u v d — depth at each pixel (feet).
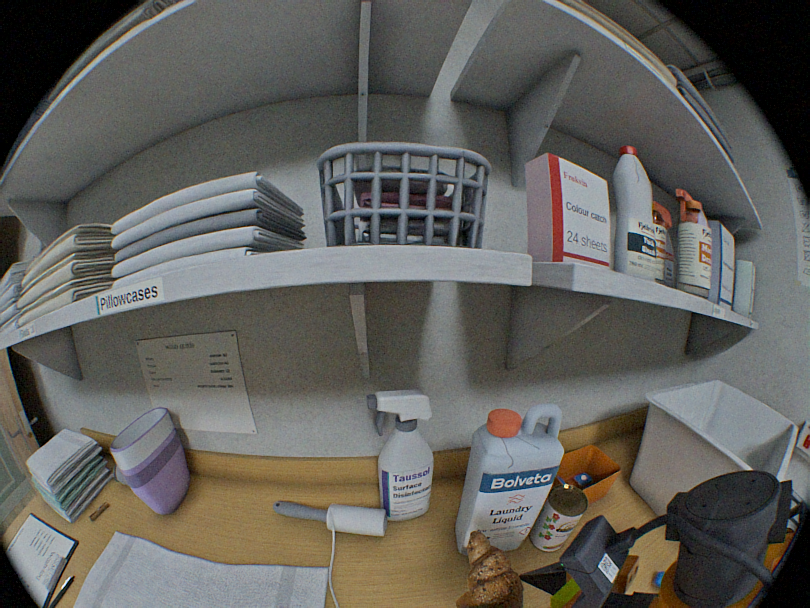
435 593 0.943
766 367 0.816
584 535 0.316
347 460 1.685
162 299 0.437
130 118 0.489
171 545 0.928
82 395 1.304
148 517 1.044
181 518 1.156
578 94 0.706
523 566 1.021
